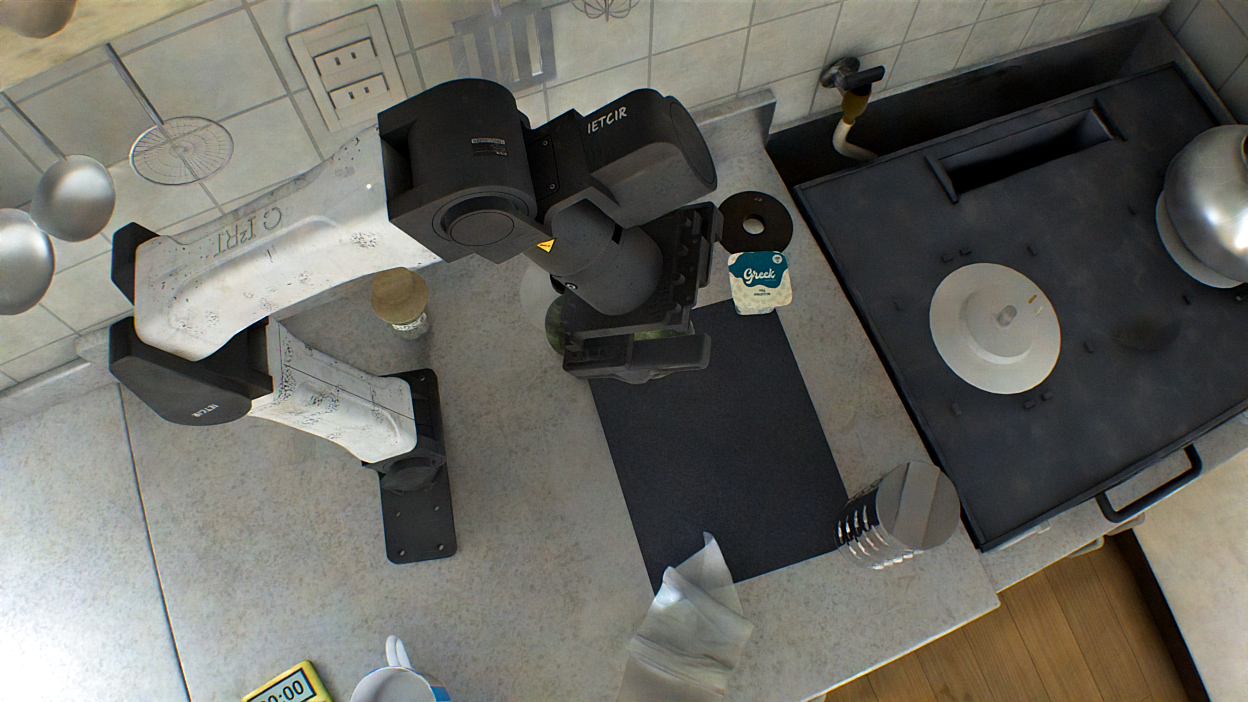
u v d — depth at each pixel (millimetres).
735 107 958
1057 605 1663
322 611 856
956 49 1035
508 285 987
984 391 939
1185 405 929
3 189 640
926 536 729
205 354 510
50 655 832
